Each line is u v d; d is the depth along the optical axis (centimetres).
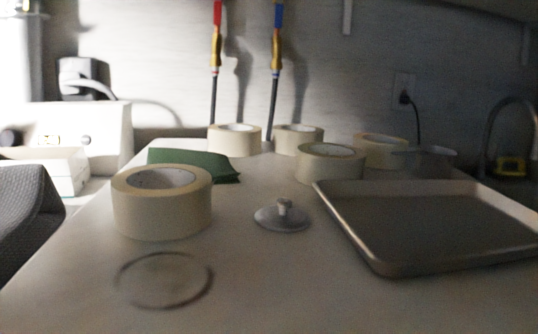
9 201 37.1
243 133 64.5
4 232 31.0
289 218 38.0
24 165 43.0
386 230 37.3
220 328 21.9
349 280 28.1
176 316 22.7
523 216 39.5
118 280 26.1
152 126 93.4
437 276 28.6
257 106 94.1
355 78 93.6
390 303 25.0
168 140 77.4
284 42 89.0
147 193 31.8
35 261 27.0
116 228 34.6
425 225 38.9
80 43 83.9
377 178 56.9
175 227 33.0
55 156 63.2
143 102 91.0
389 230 37.4
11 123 66.9
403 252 32.6
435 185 49.4
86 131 68.6
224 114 94.1
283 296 25.7
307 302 25.1
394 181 48.1
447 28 90.4
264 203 43.9
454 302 24.8
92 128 68.8
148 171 39.3
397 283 27.7
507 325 21.6
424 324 22.5
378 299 25.5
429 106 98.0
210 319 22.7
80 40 83.6
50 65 84.8
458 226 38.8
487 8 85.2
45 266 26.5
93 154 68.5
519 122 102.2
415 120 99.1
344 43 90.2
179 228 33.2
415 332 21.7
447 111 98.9
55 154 63.0
